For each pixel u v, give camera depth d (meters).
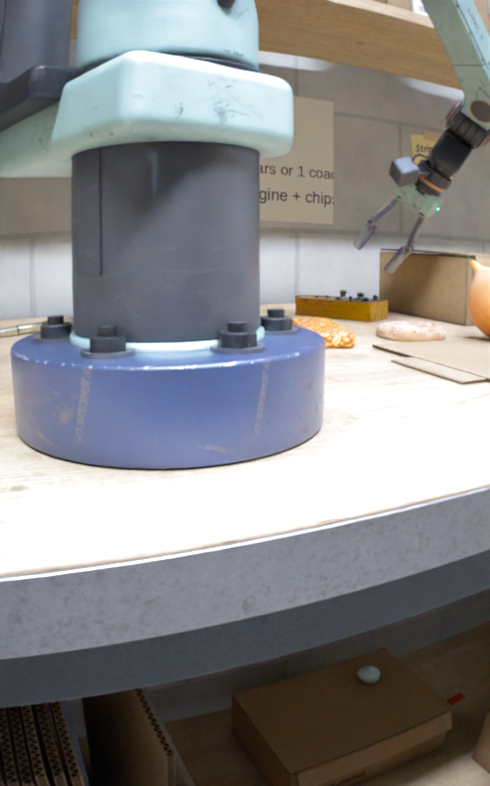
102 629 0.198
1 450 0.297
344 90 0.948
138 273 0.287
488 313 0.594
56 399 0.276
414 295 0.830
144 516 0.228
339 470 0.273
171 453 0.271
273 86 0.283
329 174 0.971
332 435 0.323
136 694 0.463
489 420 0.345
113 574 0.195
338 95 0.946
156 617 0.205
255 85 0.276
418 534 0.242
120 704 0.540
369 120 0.977
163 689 1.073
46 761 0.433
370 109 0.973
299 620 0.277
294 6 0.627
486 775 0.842
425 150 1.029
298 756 0.826
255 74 0.277
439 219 1.072
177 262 0.287
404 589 0.298
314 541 0.222
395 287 0.866
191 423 0.269
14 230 0.814
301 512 0.231
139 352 0.293
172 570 0.203
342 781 0.844
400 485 0.255
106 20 0.263
